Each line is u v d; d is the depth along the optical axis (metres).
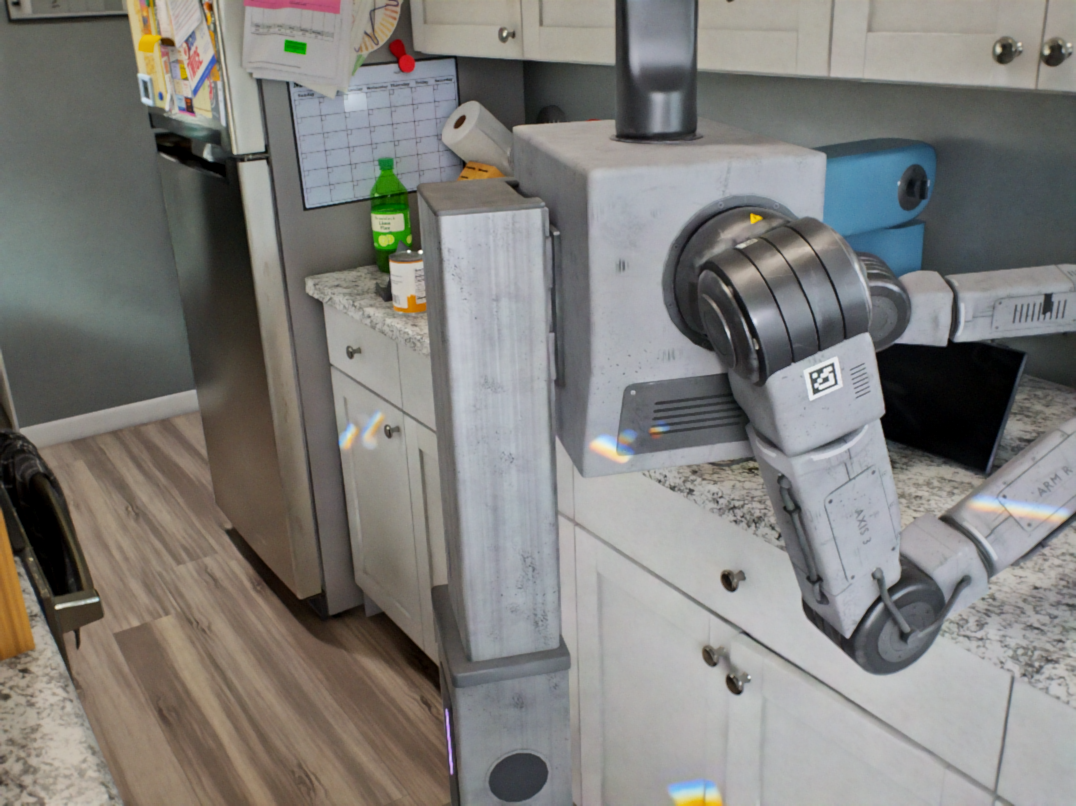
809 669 1.312
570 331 0.890
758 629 1.377
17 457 1.768
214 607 2.818
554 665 0.999
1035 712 1.045
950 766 1.162
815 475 0.794
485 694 0.996
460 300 0.870
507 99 2.558
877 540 0.853
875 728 1.229
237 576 2.965
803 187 0.816
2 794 0.858
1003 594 1.080
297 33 2.210
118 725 2.374
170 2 2.356
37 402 3.830
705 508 1.355
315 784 2.175
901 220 1.618
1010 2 1.194
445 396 0.920
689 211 0.803
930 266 1.753
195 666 2.573
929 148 1.617
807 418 0.750
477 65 2.488
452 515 0.978
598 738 1.808
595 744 1.822
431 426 2.083
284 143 2.287
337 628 2.705
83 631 2.733
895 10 1.330
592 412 0.860
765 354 0.713
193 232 2.655
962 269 1.703
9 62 3.473
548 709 1.019
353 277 2.368
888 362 1.434
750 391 0.783
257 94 2.231
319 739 2.305
